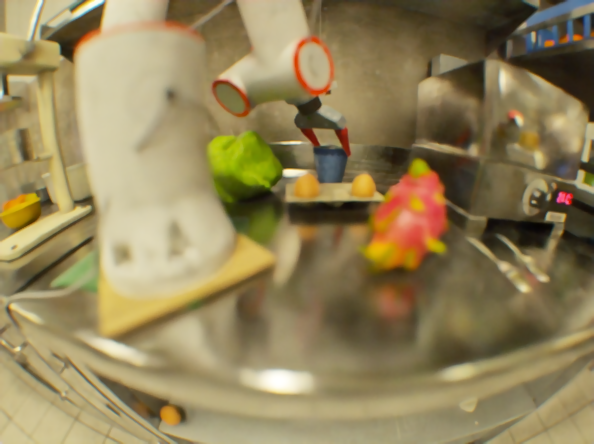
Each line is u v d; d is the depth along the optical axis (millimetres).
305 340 146
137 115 119
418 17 432
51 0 294
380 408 123
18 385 525
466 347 128
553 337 114
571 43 208
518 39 391
